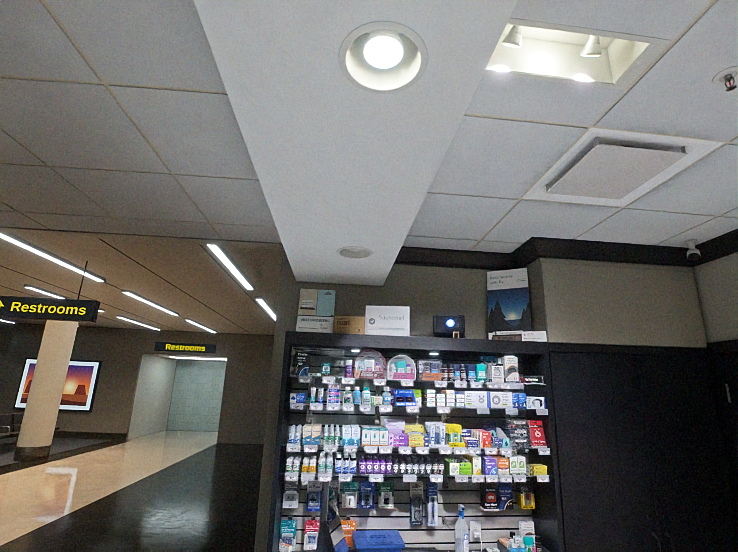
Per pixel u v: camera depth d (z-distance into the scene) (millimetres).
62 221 2538
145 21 1094
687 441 2380
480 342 2426
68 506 5508
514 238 2602
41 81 1325
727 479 2341
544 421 2395
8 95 1393
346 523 2339
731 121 1414
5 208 2358
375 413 2544
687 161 1687
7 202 2275
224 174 1912
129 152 1743
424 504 2424
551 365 2430
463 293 2858
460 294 2853
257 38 821
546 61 1261
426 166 1285
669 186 1883
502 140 1586
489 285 2869
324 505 1364
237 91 975
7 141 1673
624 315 2565
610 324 2538
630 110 1386
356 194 1487
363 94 975
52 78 1317
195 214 2379
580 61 1277
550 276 2590
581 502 2224
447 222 2387
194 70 1270
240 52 858
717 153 1608
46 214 2434
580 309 2546
